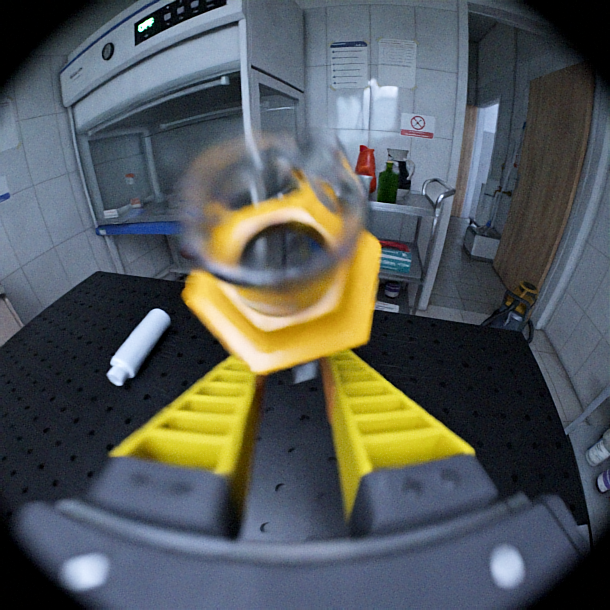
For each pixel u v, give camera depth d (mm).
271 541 197
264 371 54
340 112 1218
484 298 1924
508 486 212
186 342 448
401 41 867
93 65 650
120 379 335
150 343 404
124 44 586
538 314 1528
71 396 324
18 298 884
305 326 54
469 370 375
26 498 164
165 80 735
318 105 1223
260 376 93
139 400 337
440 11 682
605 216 870
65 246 1148
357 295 58
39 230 951
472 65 2524
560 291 1338
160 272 2055
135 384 362
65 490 197
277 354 55
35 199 875
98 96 808
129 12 517
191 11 495
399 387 361
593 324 988
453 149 1141
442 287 2071
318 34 949
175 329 479
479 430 285
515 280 1897
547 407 289
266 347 54
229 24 563
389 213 1499
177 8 485
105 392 342
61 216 1073
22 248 867
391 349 427
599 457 534
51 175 927
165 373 389
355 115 1207
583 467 578
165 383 368
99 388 347
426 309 1816
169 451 54
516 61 1468
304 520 217
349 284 57
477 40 2169
